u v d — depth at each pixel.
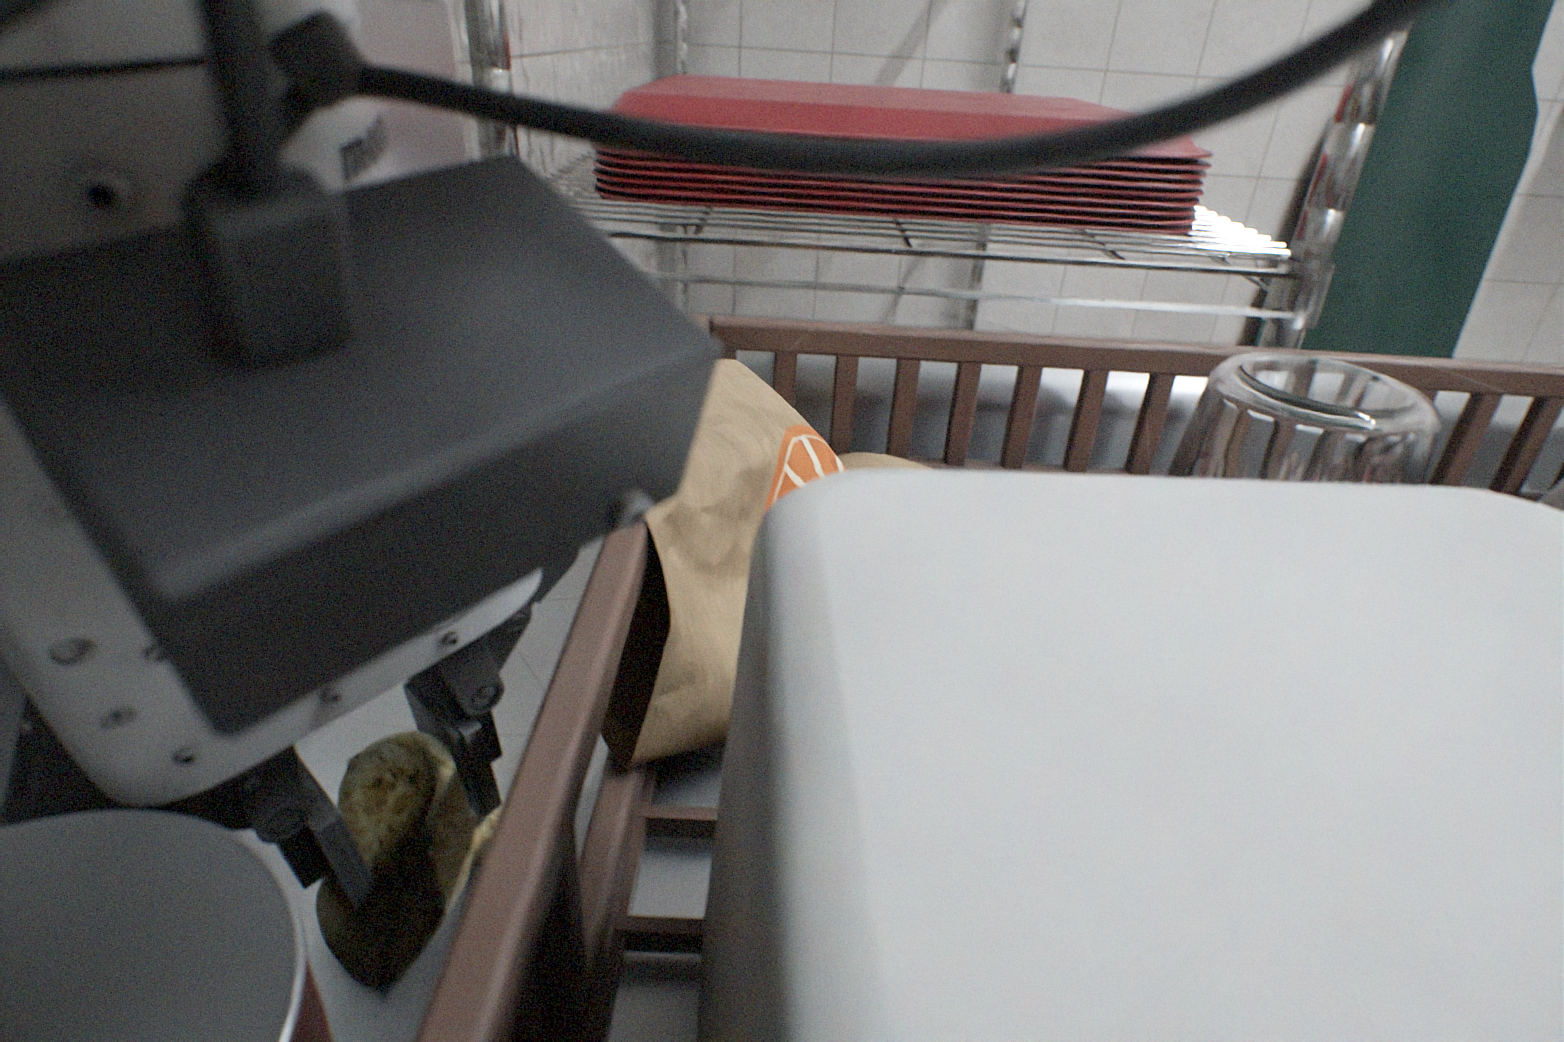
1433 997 0.087
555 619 0.383
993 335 0.449
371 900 0.248
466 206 0.113
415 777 0.250
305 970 0.144
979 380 0.460
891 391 0.499
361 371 0.092
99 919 0.143
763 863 0.105
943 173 0.099
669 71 1.467
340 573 0.088
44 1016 0.129
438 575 0.101
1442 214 1.526
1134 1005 0.084
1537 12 1.381
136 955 0.138
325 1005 0.232
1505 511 0.183
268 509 0.080
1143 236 0.635
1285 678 0.130
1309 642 0.138
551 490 0.105
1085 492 0.180
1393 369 0.453
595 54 1.007
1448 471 0.482
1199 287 1.633
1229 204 1.561
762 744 0.122
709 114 0.617
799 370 0.497
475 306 0.102
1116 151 0.092
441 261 0.105
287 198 0.079
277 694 0.095
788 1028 0.085
